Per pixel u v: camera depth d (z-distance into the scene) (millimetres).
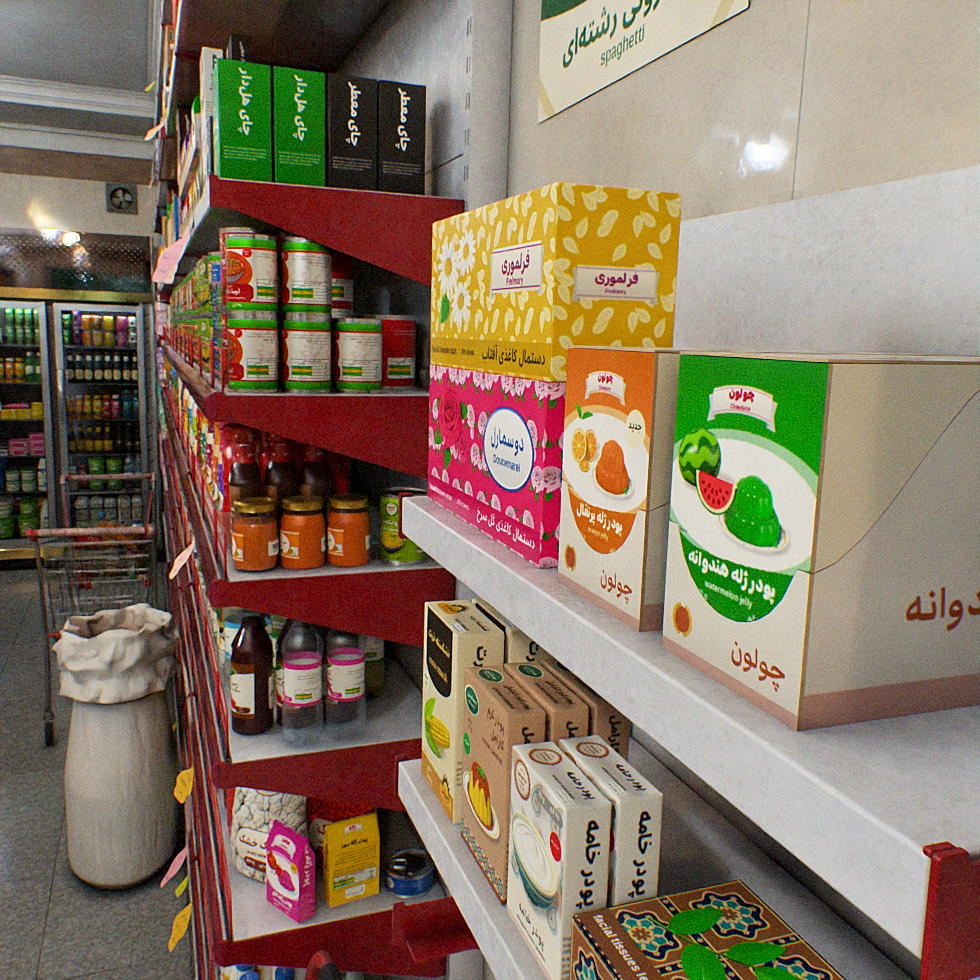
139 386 6782
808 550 339
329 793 1421
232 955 1408
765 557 362
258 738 1444
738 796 353
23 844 3258
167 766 3056
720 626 392
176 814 3153
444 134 1433
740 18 821
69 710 4367
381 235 1312
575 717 638
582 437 511
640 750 885
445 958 1542
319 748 1415
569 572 532
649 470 445
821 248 647
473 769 690
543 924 572
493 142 1330
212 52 1480
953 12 610
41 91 6228
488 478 654
